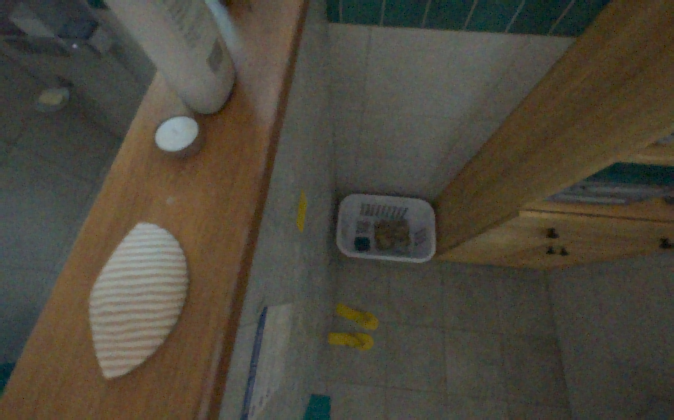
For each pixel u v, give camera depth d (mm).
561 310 1457
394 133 1017
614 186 696
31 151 923
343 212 1510
